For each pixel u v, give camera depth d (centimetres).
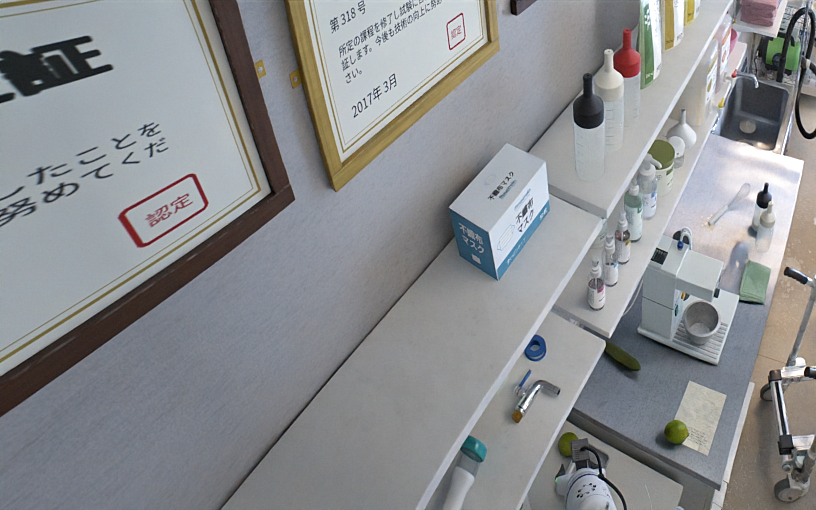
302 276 52.9
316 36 52.2
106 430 40.7
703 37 143.6
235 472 49.8
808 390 203.1
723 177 207.5
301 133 51.7
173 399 43.5
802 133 357.3
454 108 80.1
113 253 37.6
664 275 133.3
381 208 65.8
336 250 57.8
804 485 158.9
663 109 115.9
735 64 197.4
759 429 189.9
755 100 281.6
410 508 47.2
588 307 108.4
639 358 138.8
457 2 76.8
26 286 35.1
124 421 41.4
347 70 57.4
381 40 62.7
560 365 95.2
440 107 76.7
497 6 87.7
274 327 50.2
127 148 36.8
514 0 90.4
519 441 80.2
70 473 40.0
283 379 52.1
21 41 32.5
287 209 50.3
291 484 49.3
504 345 65.5
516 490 73.2
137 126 37.0
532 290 74.5
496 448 78.7
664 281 134.1
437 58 74.0
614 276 112.3
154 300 39.5
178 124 39.0
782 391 187.3
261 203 46.2
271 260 48.9
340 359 59.4
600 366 136.1
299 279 52.5
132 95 36.4
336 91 55.9
